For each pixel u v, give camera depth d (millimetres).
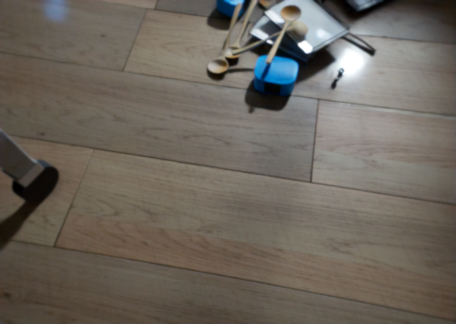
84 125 738
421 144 718
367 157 706
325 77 794
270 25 834
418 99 767
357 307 584
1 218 651
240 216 652
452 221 649
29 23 861
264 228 642
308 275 606
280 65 755
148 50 829
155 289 596
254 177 687
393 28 856
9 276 607
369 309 583
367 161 702
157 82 788
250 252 623
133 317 577
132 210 657
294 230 640
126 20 869
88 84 784
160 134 729
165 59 817
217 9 887
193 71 802
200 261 616
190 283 600
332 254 622
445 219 650
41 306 586
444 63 809
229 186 678
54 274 607
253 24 865
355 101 765
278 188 676
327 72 800
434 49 827
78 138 724
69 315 580
